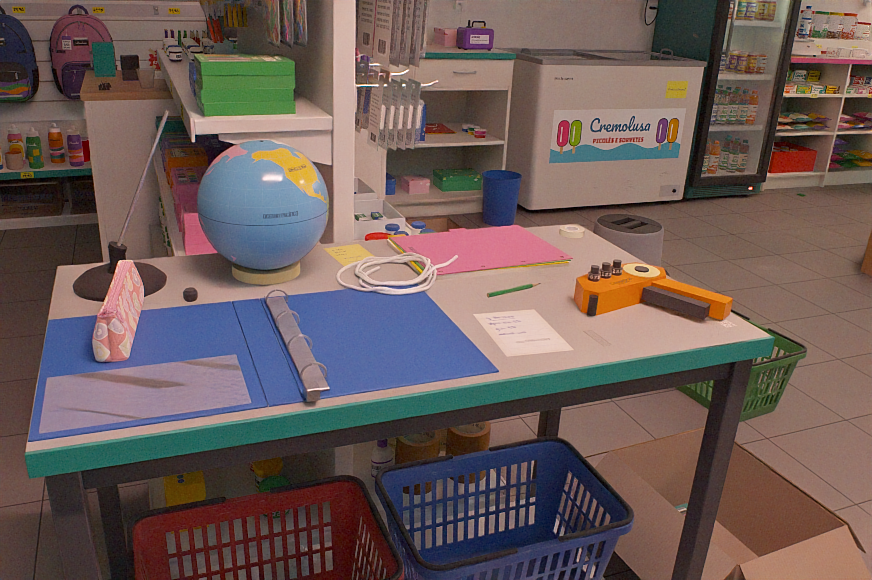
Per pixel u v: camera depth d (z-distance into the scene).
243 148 1.170
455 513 1.576
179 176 1.594
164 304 1.139
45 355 0.970
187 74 1.810
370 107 1.515
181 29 3.981
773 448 2.288
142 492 1.969
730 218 4.571
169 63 1.998
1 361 2.568
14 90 3.617
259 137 1.335
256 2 1.467
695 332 1.131
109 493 1.398
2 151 3.904
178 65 1.965
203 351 1.001
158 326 1.063
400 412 0.928
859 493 2.093
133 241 2.528
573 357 1.039
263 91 1.335
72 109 3.933
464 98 4.706
